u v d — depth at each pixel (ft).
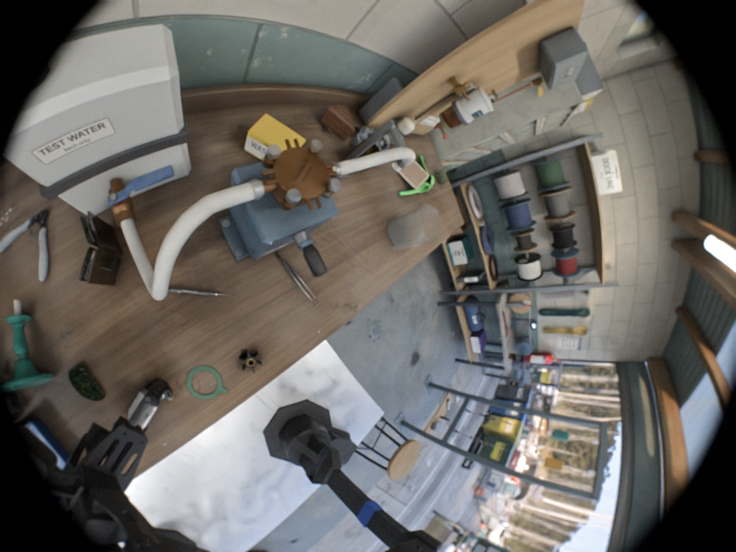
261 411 1.323
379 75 1.625
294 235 1.051
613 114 2.069
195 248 1.032
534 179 4.585
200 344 1.000
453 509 9.385
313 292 1.557
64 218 0.425
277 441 1.325
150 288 0.649
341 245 1.761
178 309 0.937
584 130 2.867
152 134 0.509
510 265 6.446
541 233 5.151
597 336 4.620
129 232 0.601
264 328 1.288
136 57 0.222
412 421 6.509
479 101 1.547
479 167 5.639
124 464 0.240
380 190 2.142
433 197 2.882
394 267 2.168
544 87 1.562
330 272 1.670
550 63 0.867
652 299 2.779
